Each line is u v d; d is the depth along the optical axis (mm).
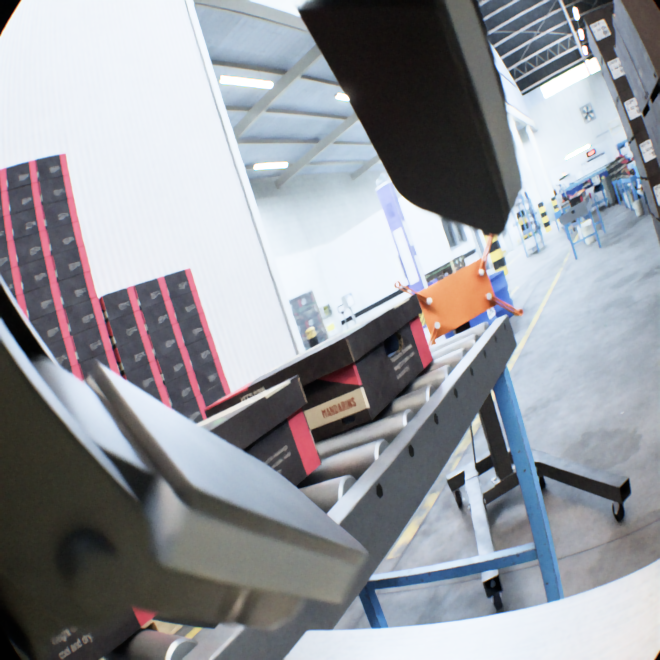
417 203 83
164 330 3634
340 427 883
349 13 53
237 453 69
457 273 1968
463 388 881
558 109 29356
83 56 4075
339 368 851
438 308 1973
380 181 11162
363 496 577
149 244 4372
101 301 3260
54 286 2933
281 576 51
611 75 2466
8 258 2641
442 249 15255
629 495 1442
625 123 2767
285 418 700
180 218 4747
